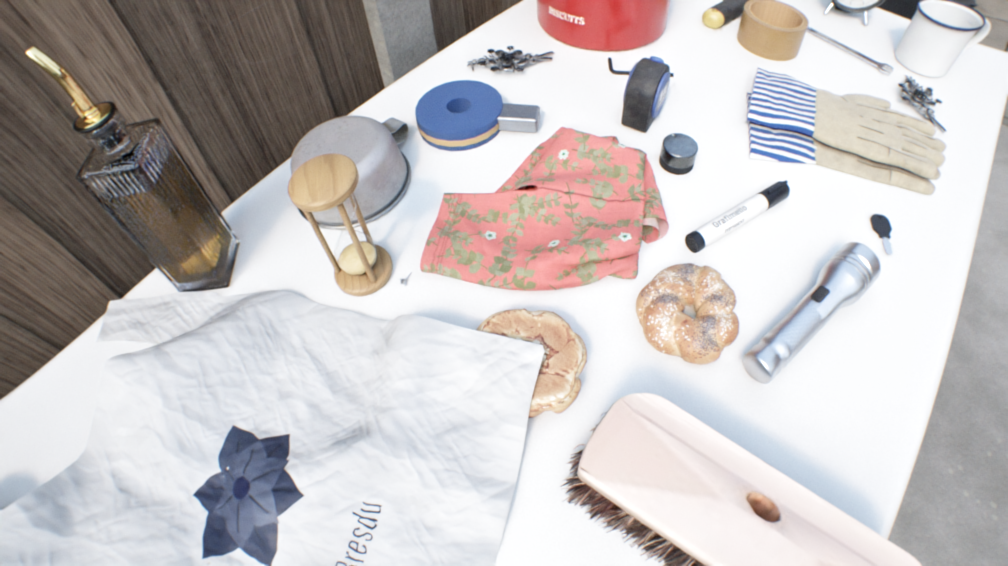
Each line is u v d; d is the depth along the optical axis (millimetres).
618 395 406
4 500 366
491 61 646
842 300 410
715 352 400
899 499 343
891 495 343
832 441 371
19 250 448
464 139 557
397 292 470
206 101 547
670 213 508
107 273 542
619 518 327
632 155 513
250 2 524
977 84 631
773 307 443
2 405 416
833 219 496
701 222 500
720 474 296
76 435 397
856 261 415
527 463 380
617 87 625
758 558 262
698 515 278
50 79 404
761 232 490
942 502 973
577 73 645
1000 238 1372
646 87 535
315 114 689
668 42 684
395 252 496
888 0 1763
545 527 353
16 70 382
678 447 307
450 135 552
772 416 387
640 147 562
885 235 476
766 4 670
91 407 412
